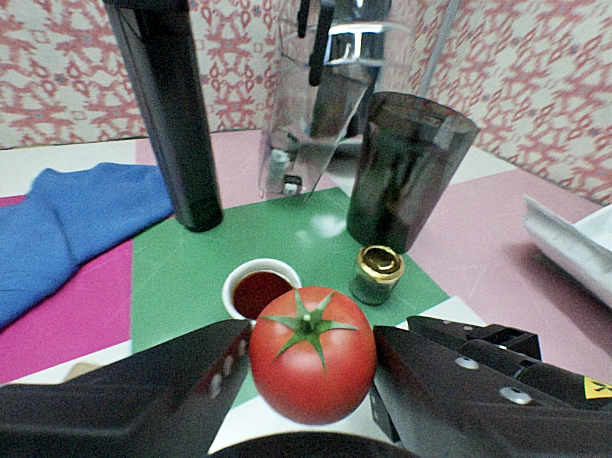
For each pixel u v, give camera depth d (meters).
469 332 0.206
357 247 0.392
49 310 0.273
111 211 0.370
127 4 0.206
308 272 0.346
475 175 0.626
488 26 0.686
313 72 0.264
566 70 0.574
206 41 0.554
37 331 0.256
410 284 0.346
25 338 0.250
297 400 0.089
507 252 0.416
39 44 0.448
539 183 0.625
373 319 0.301
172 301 0.294
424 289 0.342
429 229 0.443
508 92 0.680
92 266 0.320
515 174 0.652
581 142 0.582
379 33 0.417
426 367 0.078
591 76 0.545
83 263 0.323
